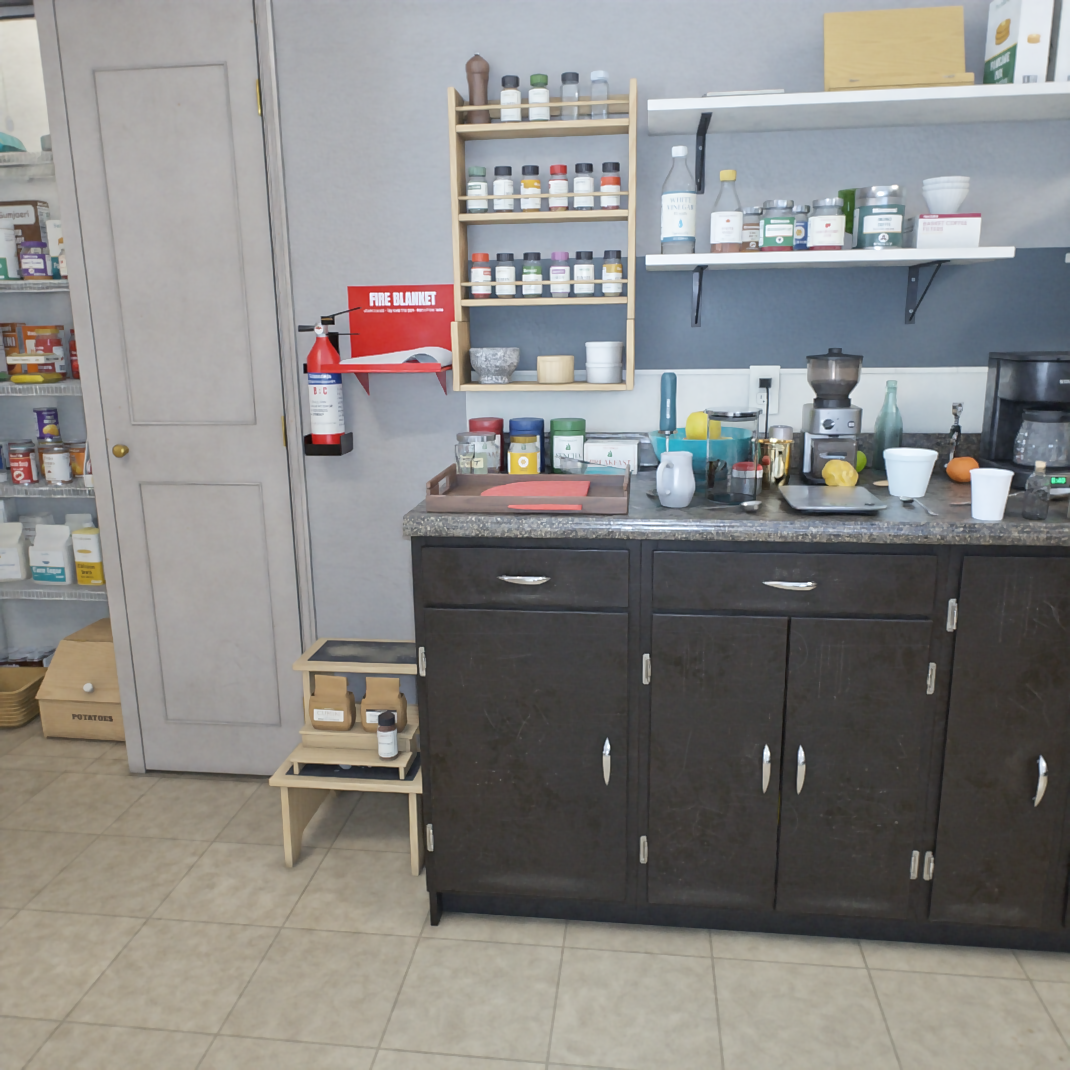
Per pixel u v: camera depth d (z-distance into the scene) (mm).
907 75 1878
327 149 2189
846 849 1775
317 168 2202
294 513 2401
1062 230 2034
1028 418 1883
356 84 2147
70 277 2340
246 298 2297
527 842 1857
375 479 2361
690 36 2038
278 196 2210
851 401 2172
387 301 2248
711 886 1828
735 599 1689
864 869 1780
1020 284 2069
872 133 2037
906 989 1758
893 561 1638
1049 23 1772
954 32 1878
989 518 1607
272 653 2512
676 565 1688
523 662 1769
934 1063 1583
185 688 2570
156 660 2561
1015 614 1633
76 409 3231
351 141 2178
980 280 2078
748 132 2067
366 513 2385
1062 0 1774
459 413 2295
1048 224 2035
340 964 1849
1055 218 2030
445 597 1758
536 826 1846
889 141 2036
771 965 1829
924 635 1661
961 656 1662
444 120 2141
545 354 2235
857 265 2030
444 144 2154
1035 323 2084
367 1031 1673
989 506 1600
